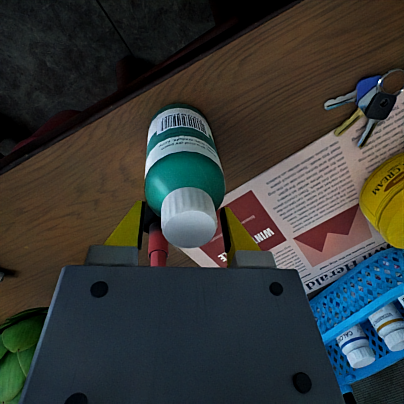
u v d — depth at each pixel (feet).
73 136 0.722
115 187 0.836
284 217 1.037
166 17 2.607
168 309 0.352
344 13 0.660
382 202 0.909
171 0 2.536
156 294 0.362
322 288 1.405
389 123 0.867
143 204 0.544
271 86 0.735
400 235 0.941
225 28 1.893
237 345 0.340
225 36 0.660
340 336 1.496
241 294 0.391
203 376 0.308
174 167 0.501
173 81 0.684
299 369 0.337
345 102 0.793
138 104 0.702
